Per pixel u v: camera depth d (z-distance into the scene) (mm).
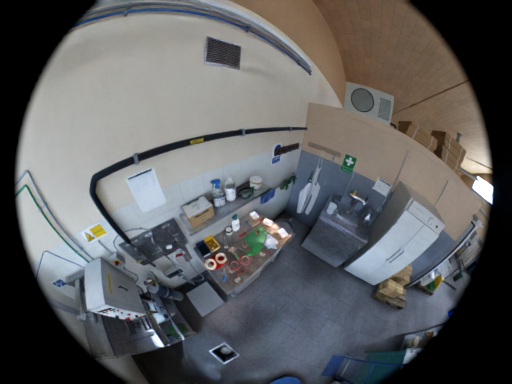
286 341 597
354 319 582
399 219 676
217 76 602
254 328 822
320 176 1965
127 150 422
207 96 641
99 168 299
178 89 488
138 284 627
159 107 466
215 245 1189
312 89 1528
